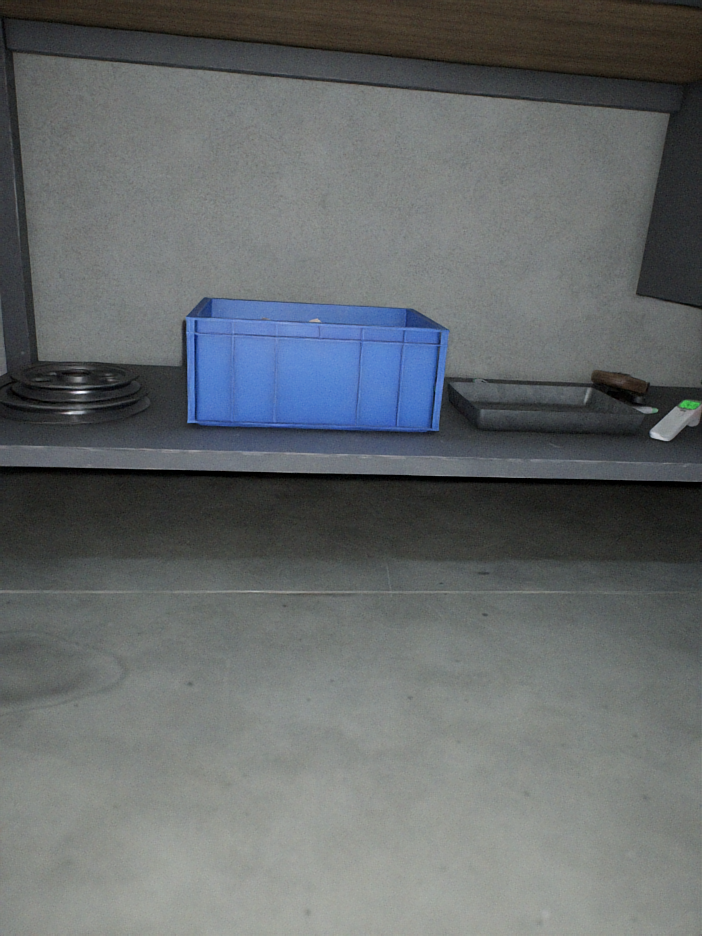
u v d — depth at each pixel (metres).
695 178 1.376
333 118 1.435
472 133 1.473
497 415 1.157
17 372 1.127
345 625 0.922
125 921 0.515
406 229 1.523
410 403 1.116
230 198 1.463
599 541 1.239
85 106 1.379
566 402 1.390
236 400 1.084
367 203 1.496
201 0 1.086
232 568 1.054
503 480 1.523
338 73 1.343
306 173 1.463
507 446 1.093
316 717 0.744
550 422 1.173
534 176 1.516
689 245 1.391
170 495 1.317
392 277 1.553
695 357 1.695
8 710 0.724
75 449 0.957
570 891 0.563
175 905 0.530
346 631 0.908
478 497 1.412
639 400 1.437
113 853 0.570
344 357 1.080
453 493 1.425
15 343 1.431
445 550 1.163
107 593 0.961
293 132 1.435
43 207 1.429
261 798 0.634
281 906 0.535
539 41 1.185
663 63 1.271
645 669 0.869
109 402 1.085
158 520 1.204
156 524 1.188
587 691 0.818
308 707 0.759
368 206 1.498
